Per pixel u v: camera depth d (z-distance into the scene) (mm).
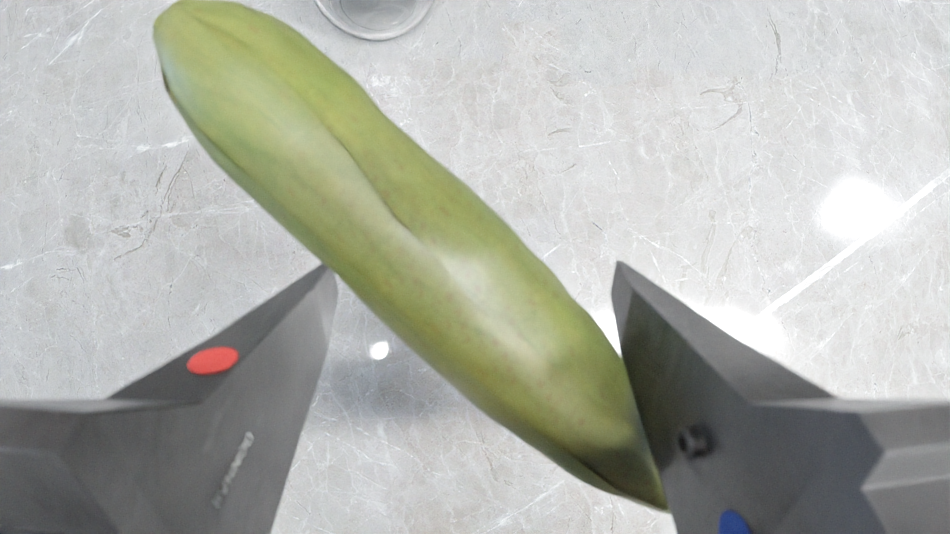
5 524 57
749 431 73
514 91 277
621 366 116
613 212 274
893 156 282
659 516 262
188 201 267
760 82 283
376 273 101
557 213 273
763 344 271
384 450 261
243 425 85
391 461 260
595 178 275
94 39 272
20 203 264
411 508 259
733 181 277
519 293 106
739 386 78
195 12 95
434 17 279
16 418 50
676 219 275
